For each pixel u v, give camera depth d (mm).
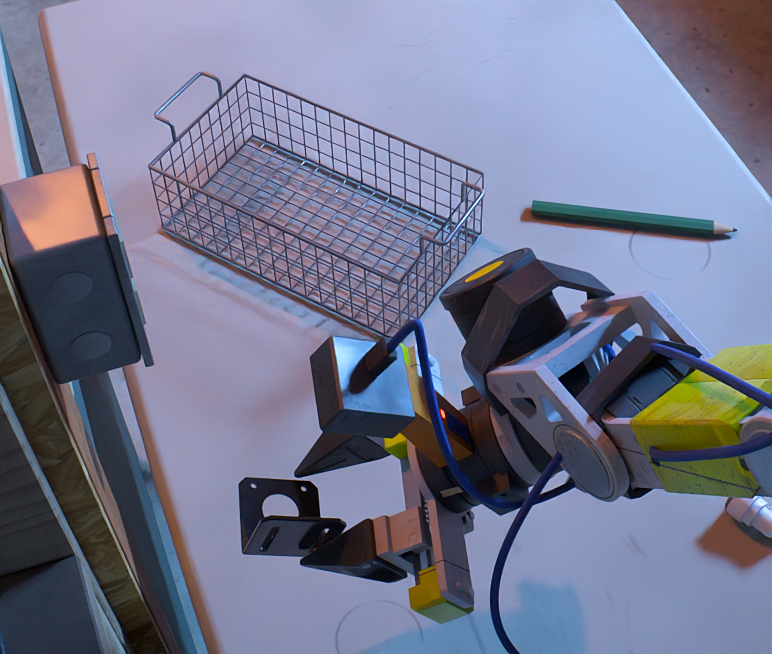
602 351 665
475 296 639
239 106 1020
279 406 863
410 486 674
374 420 574
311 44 1156
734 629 759
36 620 630
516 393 605
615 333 623
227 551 777
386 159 1051
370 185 1022
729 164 1072
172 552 1531
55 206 579
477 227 1001
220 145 1051
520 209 1019
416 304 940
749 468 471
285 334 910
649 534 807
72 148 1039
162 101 1087
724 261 990
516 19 1201
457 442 637
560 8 1218
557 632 752
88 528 686
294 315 924
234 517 796
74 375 620
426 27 1184
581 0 1229
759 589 780
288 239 979
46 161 2029
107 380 1411
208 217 990
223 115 1079
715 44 2363
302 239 884
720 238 1008
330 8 1197
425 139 1072
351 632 742
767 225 1021
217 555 774
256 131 1066
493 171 1049
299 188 1017
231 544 781
